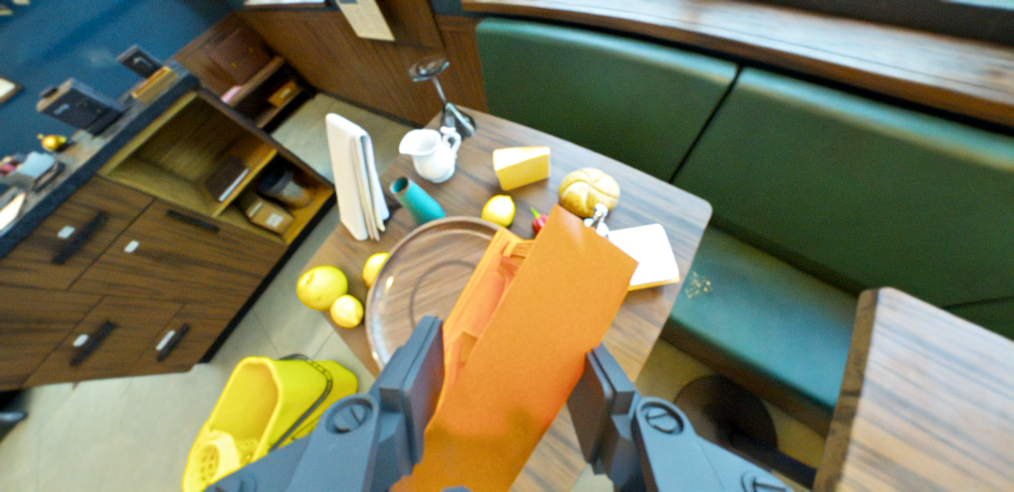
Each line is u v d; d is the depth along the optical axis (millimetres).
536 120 777
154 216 859
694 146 541
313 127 2113
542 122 769
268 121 2122
